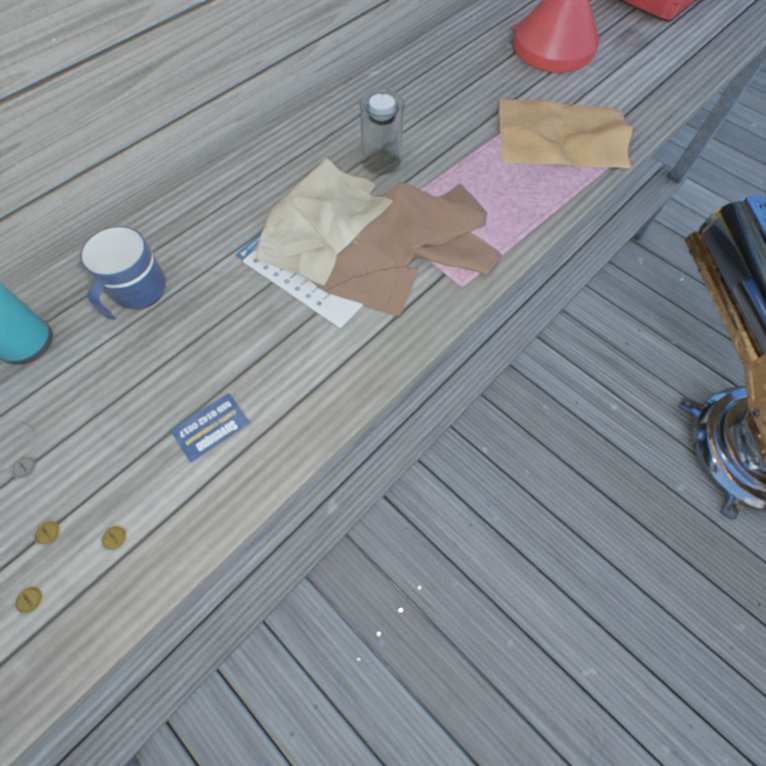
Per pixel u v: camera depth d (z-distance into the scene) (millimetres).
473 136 859
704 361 1558
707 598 1251
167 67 697
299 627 1212
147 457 596
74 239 761
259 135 895
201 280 715
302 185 788
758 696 1158
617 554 1296
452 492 1389
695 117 2083
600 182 812
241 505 572
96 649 506
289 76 861
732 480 1330
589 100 905
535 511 1344
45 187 680
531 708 1143
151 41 660
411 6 966
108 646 507
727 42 991
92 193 735
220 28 717
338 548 1296
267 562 1034
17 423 614
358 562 1281
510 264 734
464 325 685
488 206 780
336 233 726
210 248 741
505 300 1337
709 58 967
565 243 1429
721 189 1895
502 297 729
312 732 1119
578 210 784
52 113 629
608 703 1149
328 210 744
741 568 1284
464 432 1443
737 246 1290
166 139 767
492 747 1110
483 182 803
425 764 1094
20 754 470
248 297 705
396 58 956
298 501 1091
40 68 590
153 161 774
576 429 1451
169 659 953
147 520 564
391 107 729
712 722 1134
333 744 1109
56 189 696
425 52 965
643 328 1611
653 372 1540
